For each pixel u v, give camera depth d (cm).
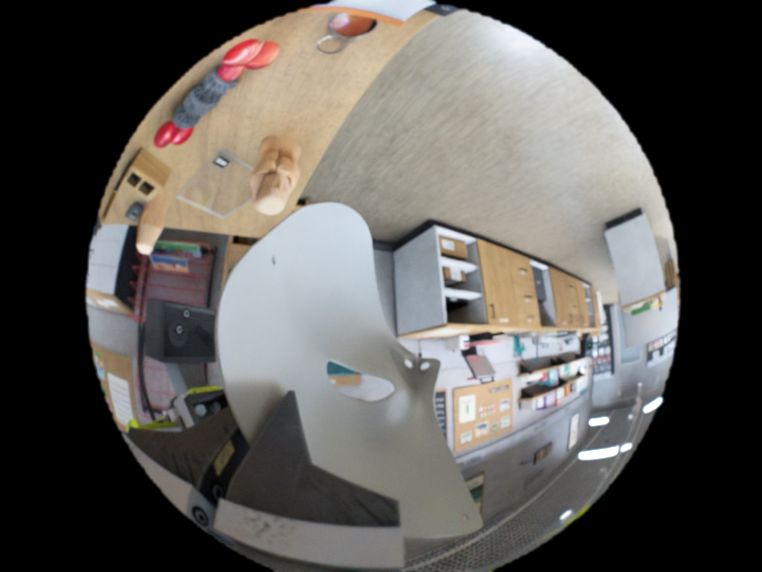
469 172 167.9
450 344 258.5
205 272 182.1
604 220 208.4
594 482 227.9
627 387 558.6
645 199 148.0
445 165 162.2
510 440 299.5
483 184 180.1
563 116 103.1
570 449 398.0
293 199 45.3
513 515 250.8
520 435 311.8
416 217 227.0
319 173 166.0
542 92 90.9
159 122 19.3
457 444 257.4
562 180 163.0
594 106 81.2
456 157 154.1
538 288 302.8
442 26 63.2
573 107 92.4
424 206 210.6
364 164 160.8
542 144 131.5
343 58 19.9
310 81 22.5
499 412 299.3
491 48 71.5
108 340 118.5
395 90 105.3
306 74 21.4
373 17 11.1
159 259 134.8
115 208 31.6
